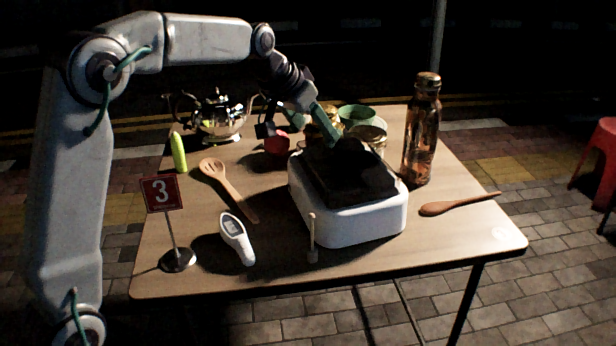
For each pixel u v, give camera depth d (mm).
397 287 1457
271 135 605
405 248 798
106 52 353
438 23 2295
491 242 805
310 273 746
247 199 942
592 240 1887
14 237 1940
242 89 3639
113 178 2422
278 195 955
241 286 718
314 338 1484
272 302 1629
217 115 1104
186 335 828
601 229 1900
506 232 829
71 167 369
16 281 1683
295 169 884
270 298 1648
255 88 3654
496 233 827
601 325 1455
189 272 746
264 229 852
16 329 1464
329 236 778
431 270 770
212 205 923
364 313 1578
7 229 1990
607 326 1449
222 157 1106
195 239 825
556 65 4410
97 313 434
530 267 1752
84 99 356
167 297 695
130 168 2523
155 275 737
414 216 883
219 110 1107
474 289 909
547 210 2109
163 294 699
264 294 727
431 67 2446
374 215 775
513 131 2930
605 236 1909
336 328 1522
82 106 360
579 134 2910
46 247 369
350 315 1571
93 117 374
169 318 1550
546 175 2409
